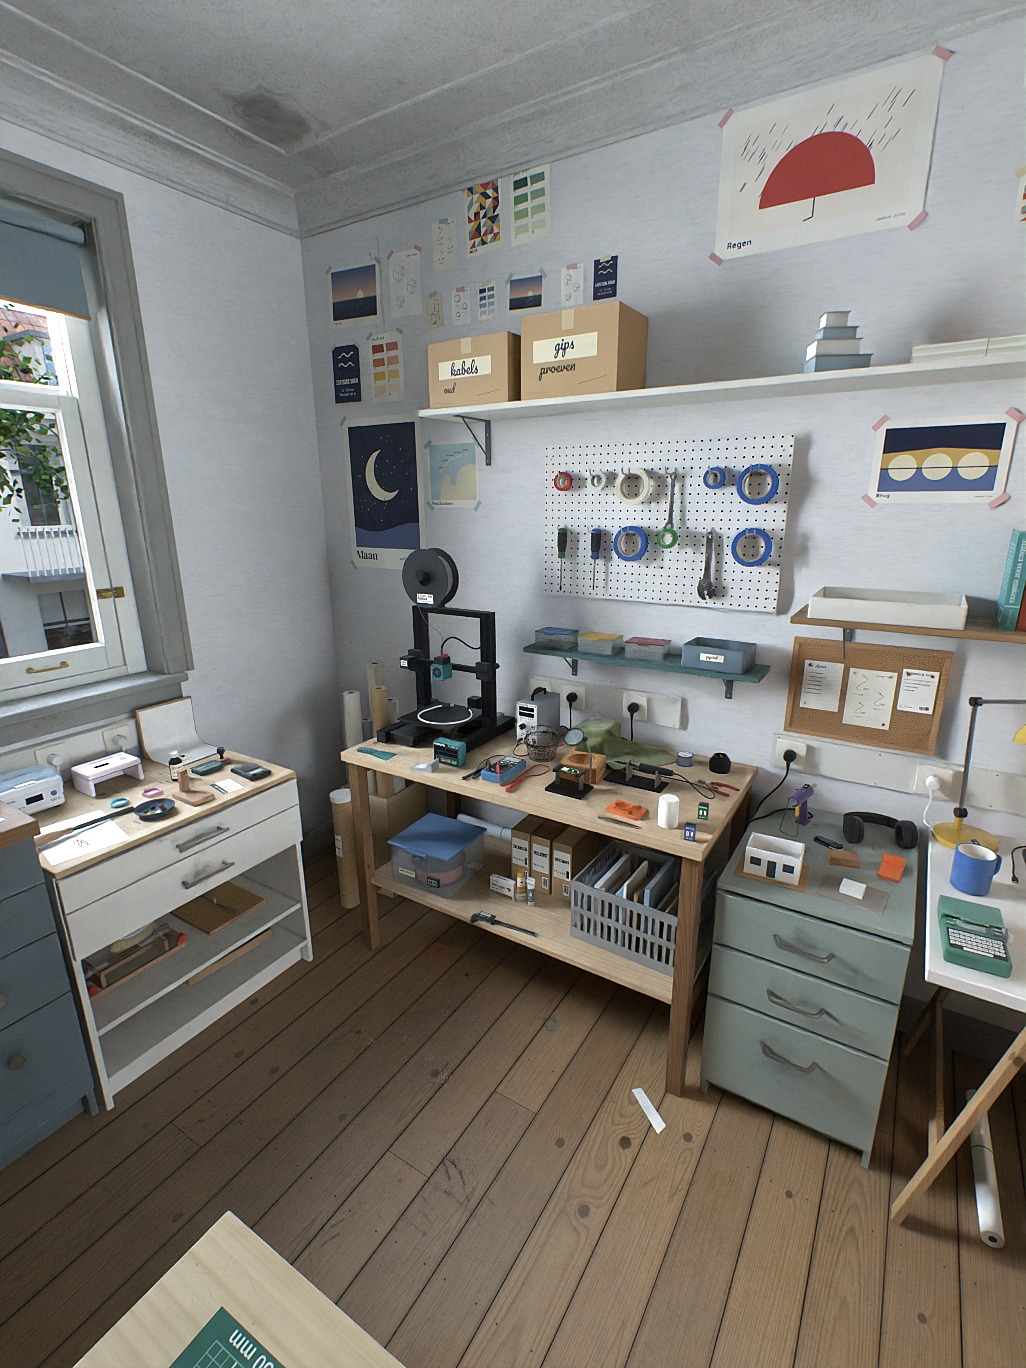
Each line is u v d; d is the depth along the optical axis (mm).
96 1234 1499
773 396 1805
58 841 1724
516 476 2321
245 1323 615
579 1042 2021
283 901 2319
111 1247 1472
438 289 2305
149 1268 1432
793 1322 1332
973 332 1570
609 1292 1384
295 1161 1662
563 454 2181
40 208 1874
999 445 1593
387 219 2345
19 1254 1460
